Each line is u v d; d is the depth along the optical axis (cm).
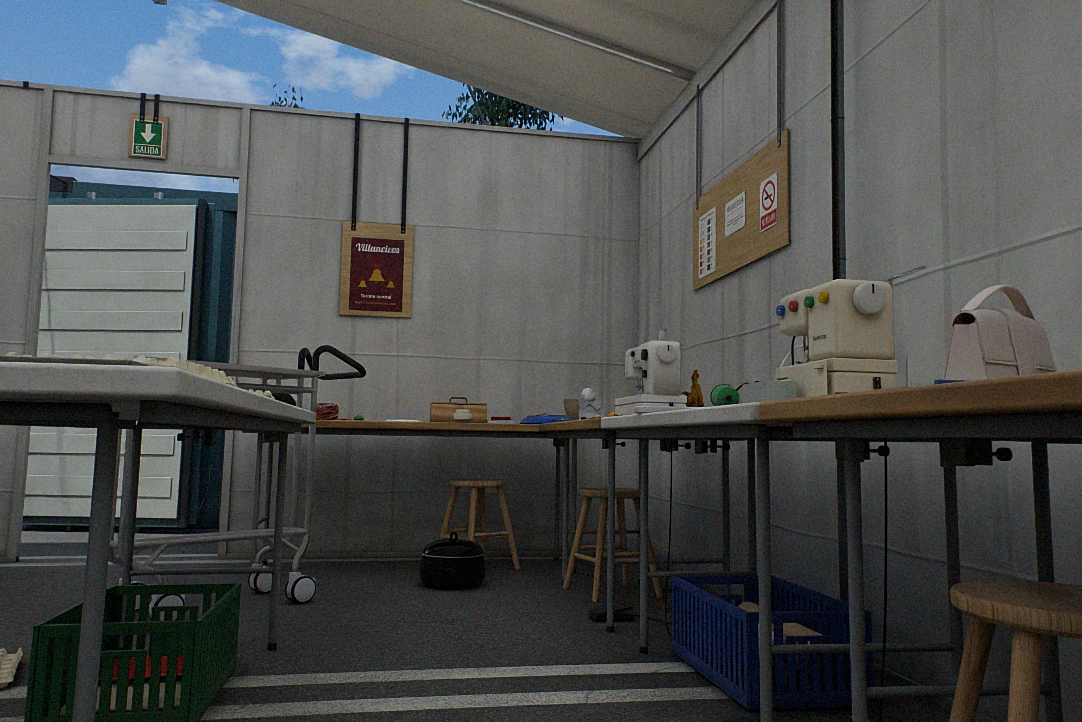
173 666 186.1
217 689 209.7
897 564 235.8
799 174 301.3
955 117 218.0
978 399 98.7
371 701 207.7
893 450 239.3
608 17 393.0
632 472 489.1
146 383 101.4
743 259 343.3
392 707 203.3
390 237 475.2
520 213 491.9
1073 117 181.3
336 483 458.9
